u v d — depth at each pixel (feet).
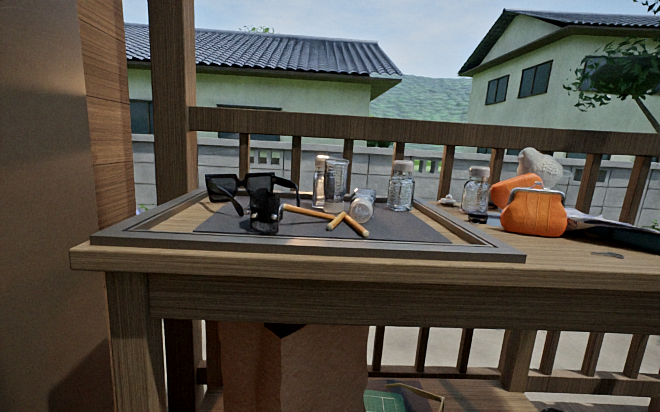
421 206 2.215
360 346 2.114
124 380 1.347
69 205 1.513
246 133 2.657
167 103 2.513
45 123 1.359
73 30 1.495
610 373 3.365
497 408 2.639
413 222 1.837
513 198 1.753
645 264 1.364
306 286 1.324
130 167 2.873
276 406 1.561
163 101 2.509
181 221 1.615
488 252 1.278
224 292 1.316
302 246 1.240
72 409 1.605
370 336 7.174
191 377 3.023
